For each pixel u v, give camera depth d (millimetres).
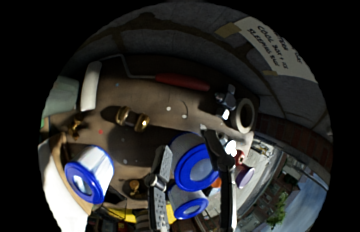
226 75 183
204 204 213
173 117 177
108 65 74
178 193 213
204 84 145
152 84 134
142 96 138
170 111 170
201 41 70
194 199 188
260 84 152
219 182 256
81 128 99
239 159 255
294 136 279
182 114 181
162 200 58
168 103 162
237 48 63
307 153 174
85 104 71
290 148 317
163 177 68
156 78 118
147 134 172
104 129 130
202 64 152
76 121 74
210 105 195
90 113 101
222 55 99
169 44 81
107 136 138
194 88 150
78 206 86
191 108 183
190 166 136
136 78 117
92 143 125
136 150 175
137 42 57
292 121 272
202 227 1642
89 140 119
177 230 1692
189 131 203
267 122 489
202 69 150
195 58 129
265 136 544
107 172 132
